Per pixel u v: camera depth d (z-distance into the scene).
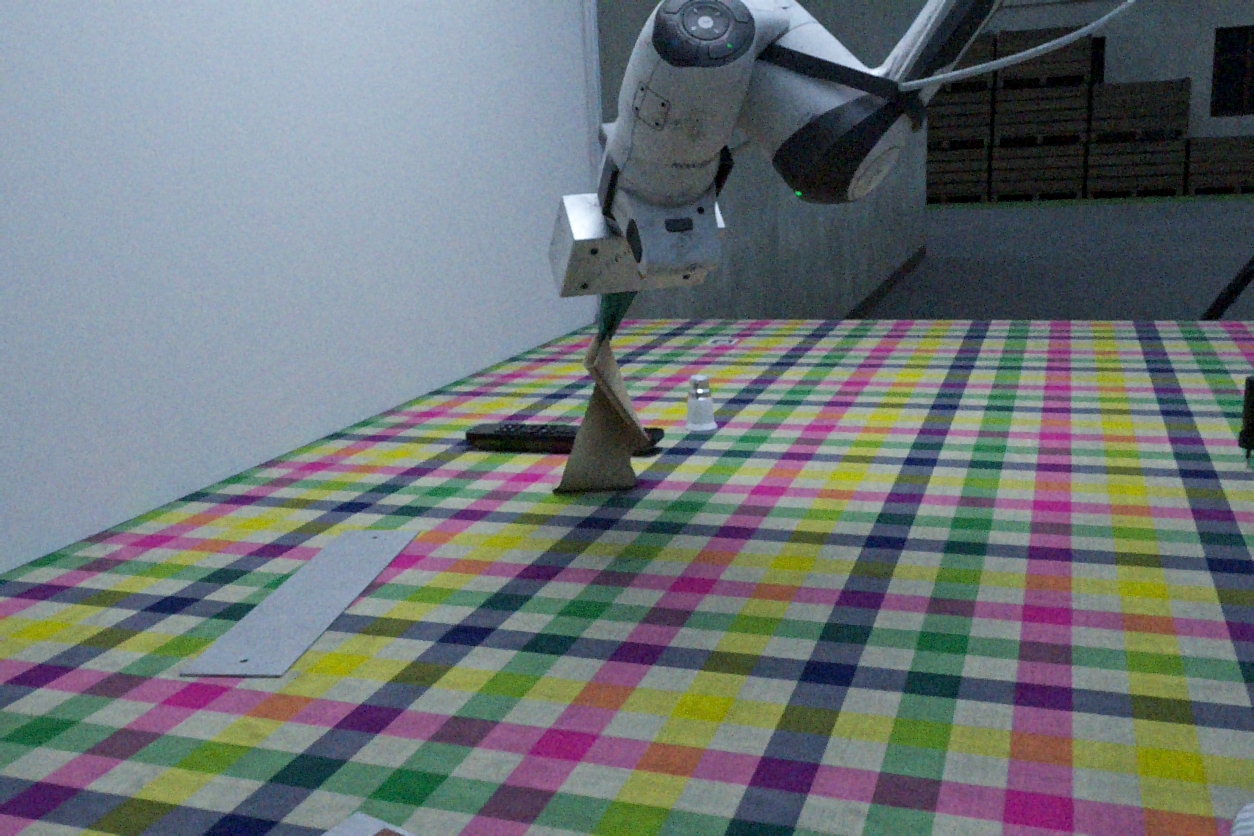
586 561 0.953
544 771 0.637
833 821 0.578
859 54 6.714
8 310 0.988
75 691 0.764
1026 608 0.819
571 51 2.075
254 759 0.665
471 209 1.746
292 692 0.746
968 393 1.481
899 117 0.855
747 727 0.673
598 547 0.984
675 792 0.610
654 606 0.854
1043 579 0.869
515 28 1.864
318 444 1.384
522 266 1.916
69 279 1.047
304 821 0.601
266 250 1.302
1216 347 1.692
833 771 0.623
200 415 1.211
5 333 0.986
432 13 1.621
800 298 5.403
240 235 1.260
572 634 0.812
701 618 0.828
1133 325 1.903
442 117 1.656
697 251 0.908
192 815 0.612
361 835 0.582
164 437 1.163
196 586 0.941
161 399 1.158
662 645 0.787
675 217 0.910
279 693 0.745
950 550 0.937
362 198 1.475
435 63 1.633
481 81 1.762
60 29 1.030
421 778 0.636
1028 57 0.825
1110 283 8.099
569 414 1.474
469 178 1.737
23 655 0.825
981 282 8.486
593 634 0.810
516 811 0.600
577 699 0.717
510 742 0.669
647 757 0.646
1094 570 0.882
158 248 1.147
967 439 1.265
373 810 0.608
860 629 0.797
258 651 0.805
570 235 0.960
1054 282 8.292
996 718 0.670
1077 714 0.670
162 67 1.145
